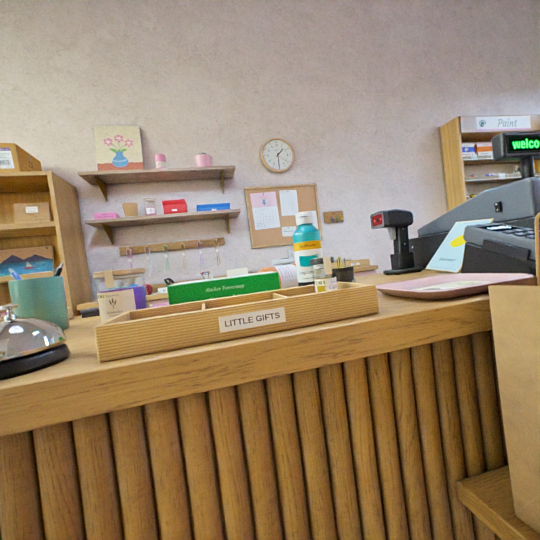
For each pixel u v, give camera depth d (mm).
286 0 2426
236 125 2333
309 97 2477
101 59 2106
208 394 312
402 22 2684
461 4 2832
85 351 329
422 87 2740
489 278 453
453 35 2815
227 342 290
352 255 2577
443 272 740
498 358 319
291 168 2442
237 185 2337
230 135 2322
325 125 2512
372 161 2620
